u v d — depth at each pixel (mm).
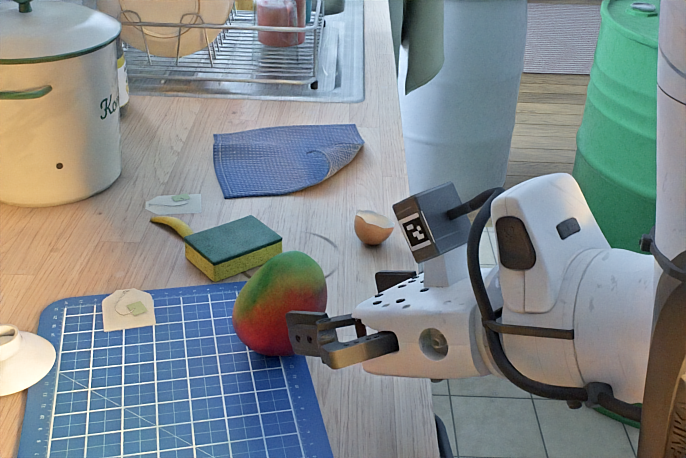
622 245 1782
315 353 583
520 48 2635
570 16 4953
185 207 907
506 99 2678
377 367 543
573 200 487
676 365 323
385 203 936
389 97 1221
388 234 842
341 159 990
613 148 1740
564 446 1875
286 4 1304
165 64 1328
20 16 860
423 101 2632
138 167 996
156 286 780
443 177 2742
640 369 419
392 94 1232
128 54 1364
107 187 945
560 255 462
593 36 4614
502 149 2784
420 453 605
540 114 3600
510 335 468
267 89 1228
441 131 2661
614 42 1694
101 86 881
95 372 666
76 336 705
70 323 720
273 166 1006
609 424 1941
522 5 2576
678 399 330
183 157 1023
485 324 482
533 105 3689
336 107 1181
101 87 881
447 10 2486
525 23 2631
